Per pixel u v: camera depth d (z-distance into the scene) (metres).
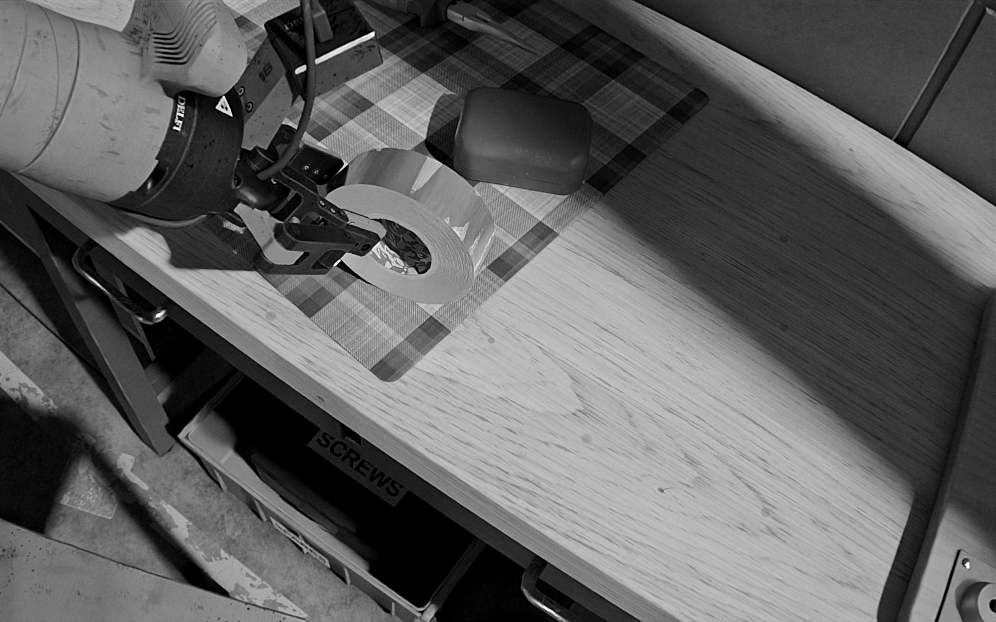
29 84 0.281
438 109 0.624
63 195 0.554
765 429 0.507
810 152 0.645
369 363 0.504
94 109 0.307
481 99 0.583
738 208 0.603
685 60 0.688
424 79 0.640
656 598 0.445
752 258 0.579
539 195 0.587
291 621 0.526
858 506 0.484
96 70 0.306
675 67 0.682
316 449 1.286
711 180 0.615
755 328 0.547
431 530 1.293
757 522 0.474
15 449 1.318
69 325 1.459
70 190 0.334
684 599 0.446
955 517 0.465
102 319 1.010
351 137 0.600
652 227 0.584
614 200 0.594
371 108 0.618
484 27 0.653
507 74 0.652
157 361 1.231
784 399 0.520
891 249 0.600
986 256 0.610
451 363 0.511
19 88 0.278
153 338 1.351
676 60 0.687
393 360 0.507
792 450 0.501
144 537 1.271
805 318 0.556
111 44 0.316
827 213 0.611
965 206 0.637
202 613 0.521
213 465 1.199
